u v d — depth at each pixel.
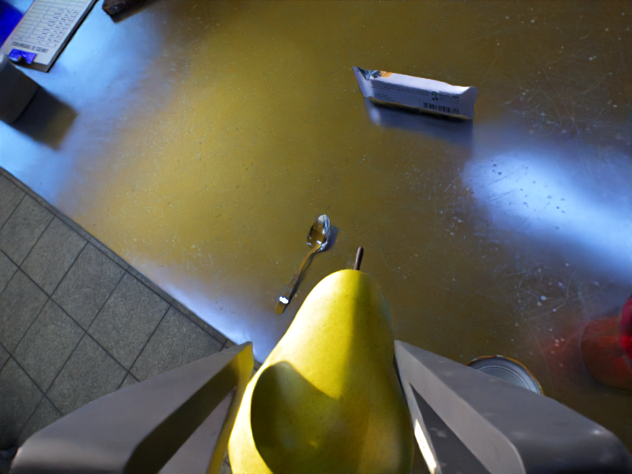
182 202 0.596
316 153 0.553
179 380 0.097
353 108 0.560
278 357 0.140
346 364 0.131
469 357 0.413
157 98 0.690
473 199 0.466
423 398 0.118
